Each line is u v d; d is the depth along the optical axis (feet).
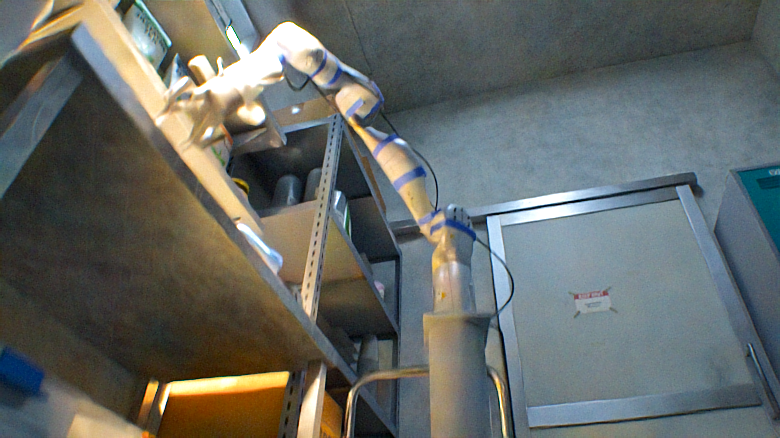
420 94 11.334
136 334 3.751
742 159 8.201
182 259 3.003
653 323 6.843
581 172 9.035
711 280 6.960
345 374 5.147
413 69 10.865
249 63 3.317
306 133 6.606
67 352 3.760
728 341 6.376
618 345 6.802
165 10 4.864
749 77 9.290
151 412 4.352
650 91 9.804
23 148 1.706
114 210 2.688
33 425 1.690
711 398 5.999
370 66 10.848
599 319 7.108
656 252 7.489
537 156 9.584
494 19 9.953
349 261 6.271
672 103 9.441
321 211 5.331
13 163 1.658
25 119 1.727
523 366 7.004
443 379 3.246
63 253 3.008
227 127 5.956
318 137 6.649
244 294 3.270
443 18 9.980
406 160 4.239
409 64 10.778
